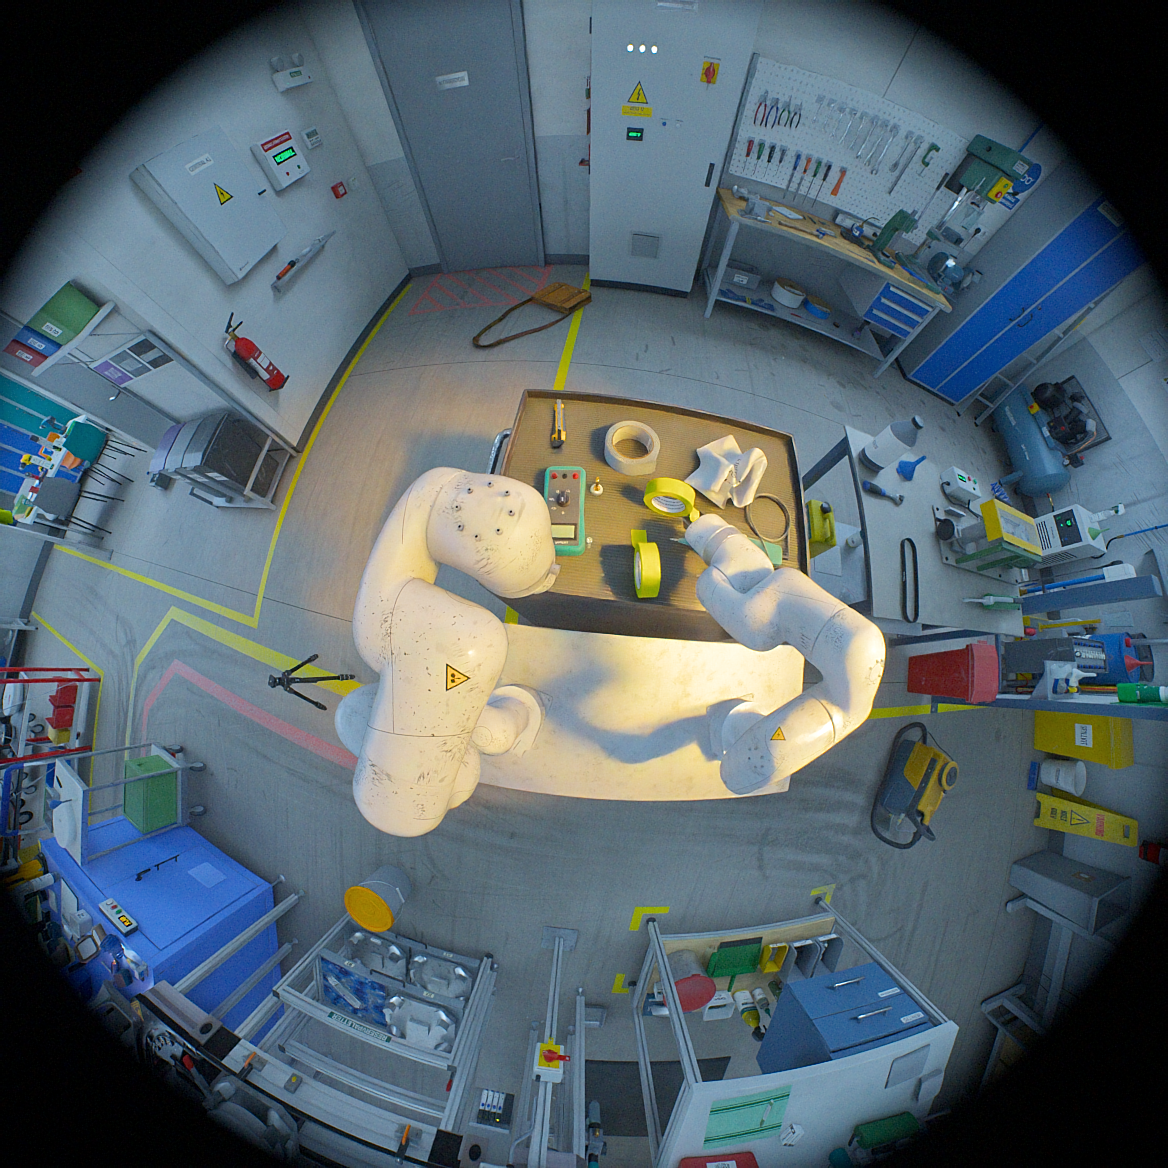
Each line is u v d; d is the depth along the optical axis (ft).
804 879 3.915
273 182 2.442
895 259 3.931
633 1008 2.916
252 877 3.404
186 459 3.576
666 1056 2.905
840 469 5.704
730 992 2.901
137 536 5.735
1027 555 1.758
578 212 5.606
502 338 6.330
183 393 3.368
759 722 1.123
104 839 2.169
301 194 3.022
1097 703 1.610
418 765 0.633
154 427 4.176
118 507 6.102
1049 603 1.999
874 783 4.277
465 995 3.061
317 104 2.207
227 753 4.418
